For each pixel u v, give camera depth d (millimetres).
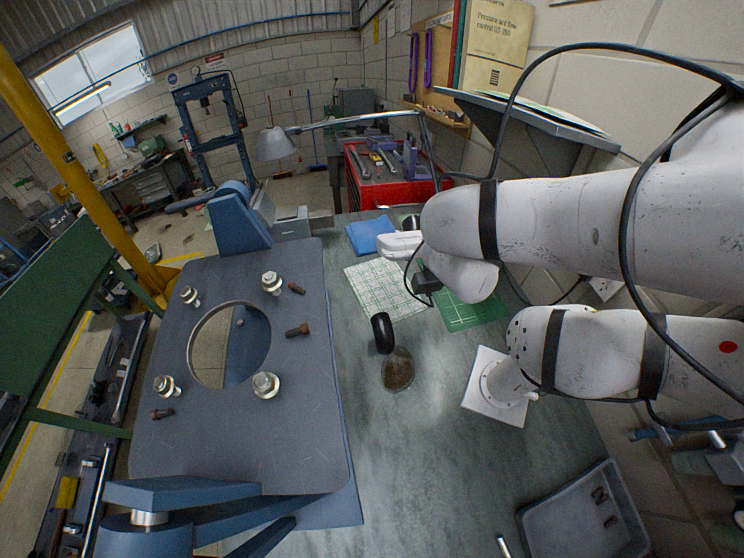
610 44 68
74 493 488
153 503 78
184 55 1720
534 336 234
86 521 423
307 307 352
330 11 1791
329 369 285
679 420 185
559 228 135
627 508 193
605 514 212
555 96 390
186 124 1967
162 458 181
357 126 1531
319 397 260
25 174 1649
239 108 2517
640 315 140
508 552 213
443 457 381
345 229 884
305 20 1829
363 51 2085
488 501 300
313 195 2883
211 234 2440
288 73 2330
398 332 596
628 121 242
